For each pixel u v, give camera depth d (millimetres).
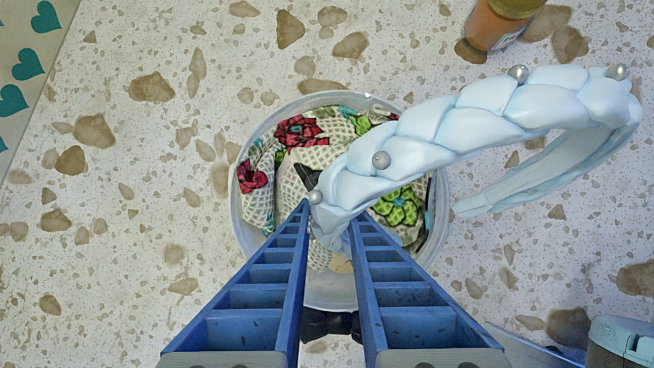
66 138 518
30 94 512
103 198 505
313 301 284
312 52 490
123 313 489
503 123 106
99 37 525
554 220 442
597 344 277
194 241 487
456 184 457
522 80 112
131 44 519
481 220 451
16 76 484
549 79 112
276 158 318
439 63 471
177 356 68
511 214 448
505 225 447
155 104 508
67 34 531
